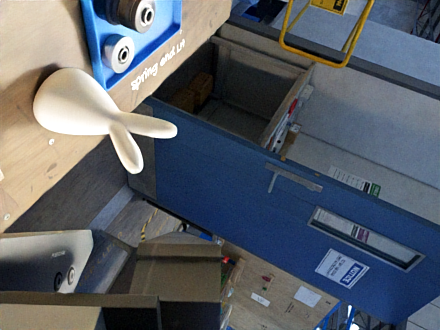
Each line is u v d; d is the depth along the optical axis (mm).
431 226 1687
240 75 3278
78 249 185
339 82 2880
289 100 2535
